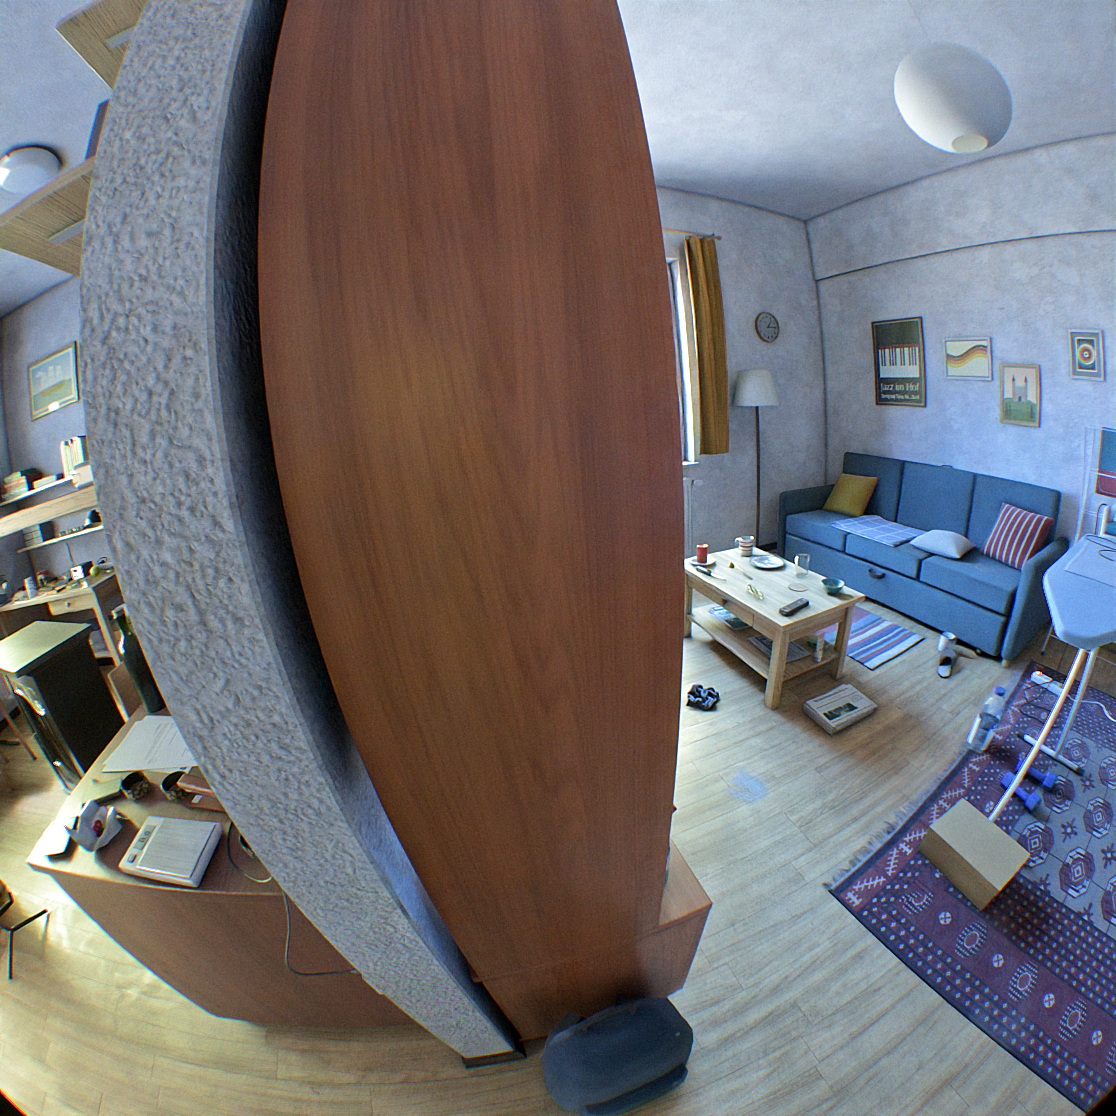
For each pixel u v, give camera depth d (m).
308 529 0.268
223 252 0.203
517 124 0.230
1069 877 0.492
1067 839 0.607
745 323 3.157
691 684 2.052
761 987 0.676
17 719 1.493
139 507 0.212
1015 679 1.428
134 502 0.210
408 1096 0.452
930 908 0.694
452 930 0.408
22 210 0.152
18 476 1.686
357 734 0.313
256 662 0.259
